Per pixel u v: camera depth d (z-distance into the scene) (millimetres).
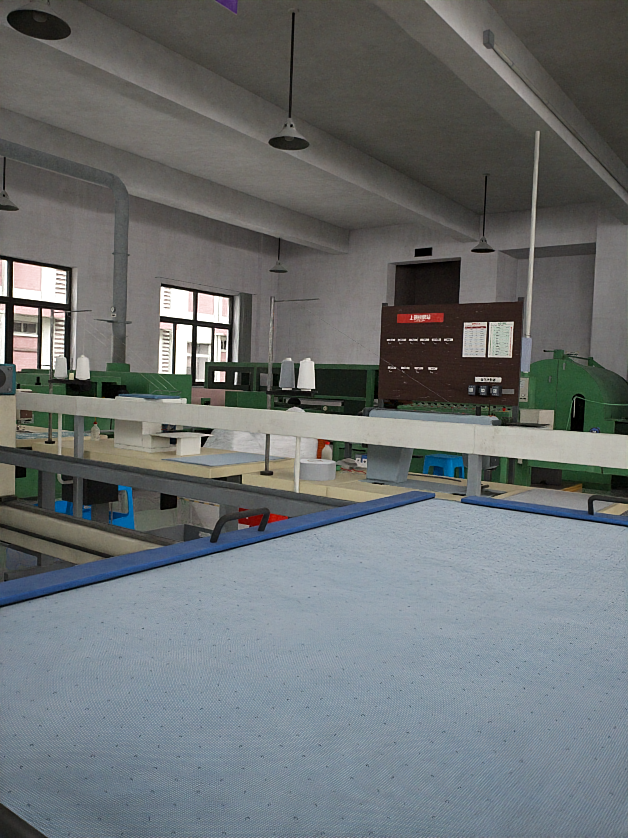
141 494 6370
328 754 457
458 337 5167
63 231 10399
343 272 13533
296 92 7064
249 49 6168
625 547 1091
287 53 6219
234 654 612
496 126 7781
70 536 2552
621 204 9162
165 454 3021
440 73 6506
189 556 888
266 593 784
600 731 507
